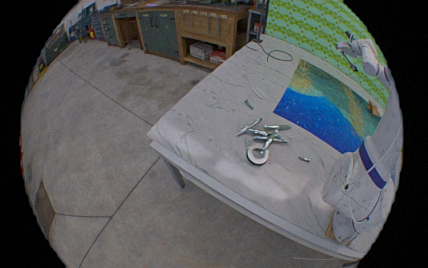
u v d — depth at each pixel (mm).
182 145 673
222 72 917
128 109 1769
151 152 1489
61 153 1462
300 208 532
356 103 838
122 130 1619
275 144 674
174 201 1265
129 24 2466
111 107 1799
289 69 963
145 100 1833
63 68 2690
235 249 1067
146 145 1526
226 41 1548
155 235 1114
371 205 262
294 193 564
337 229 430
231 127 717
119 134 1593
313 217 509
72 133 1612
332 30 830
